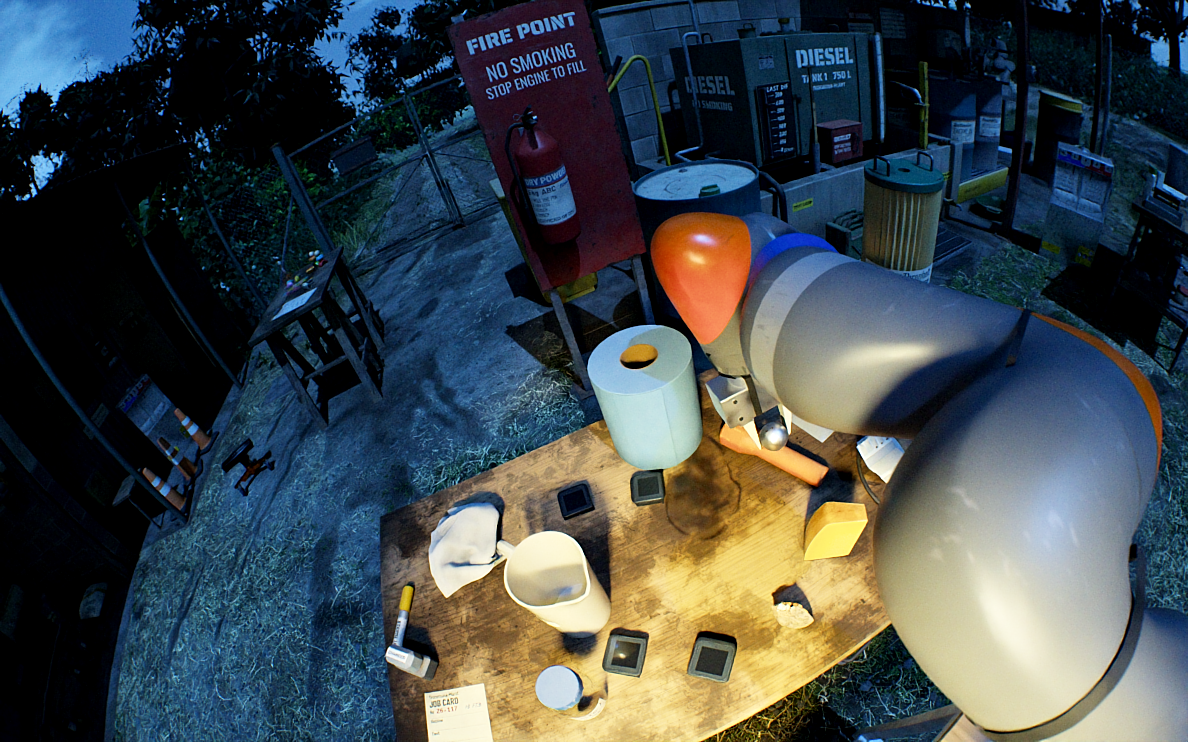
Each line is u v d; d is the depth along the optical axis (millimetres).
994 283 2053
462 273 3919
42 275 1698
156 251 3273
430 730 465
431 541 701
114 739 767
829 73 2095
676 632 530
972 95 2320
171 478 2679
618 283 3007
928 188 548
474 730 462
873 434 280
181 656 1329
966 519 123
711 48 2087
